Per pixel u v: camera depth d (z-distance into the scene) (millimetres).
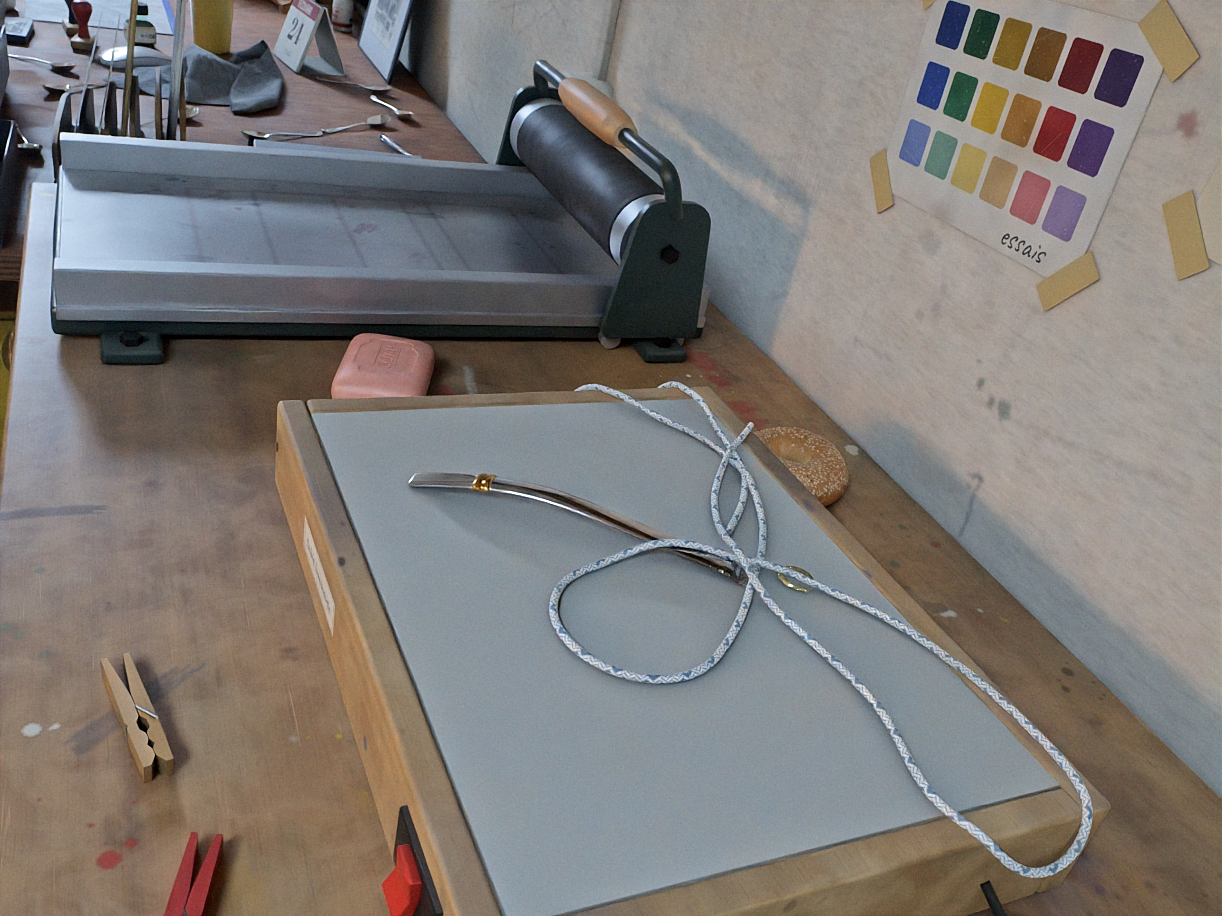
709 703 477
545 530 565
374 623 479
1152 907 506
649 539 556
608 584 536
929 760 473
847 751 468
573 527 572
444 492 577
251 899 423
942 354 769
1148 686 626
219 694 509
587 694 467
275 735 494
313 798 469
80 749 468
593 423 672
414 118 1762
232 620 552
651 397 716
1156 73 600
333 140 1583
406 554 526
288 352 804
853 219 853
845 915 425
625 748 444
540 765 428
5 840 424
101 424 679
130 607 547
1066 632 679
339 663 513
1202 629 593
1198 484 590
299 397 752
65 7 1933
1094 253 645
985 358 731
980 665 639
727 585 554
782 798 437
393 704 440
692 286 895
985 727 498
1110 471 643
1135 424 625
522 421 658
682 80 1094
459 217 1024
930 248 775
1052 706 619
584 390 712
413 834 403
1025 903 494
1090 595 661
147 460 656
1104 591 651
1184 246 589
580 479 614
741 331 1004
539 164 1021
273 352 799
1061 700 625
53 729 474
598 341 924
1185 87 586
